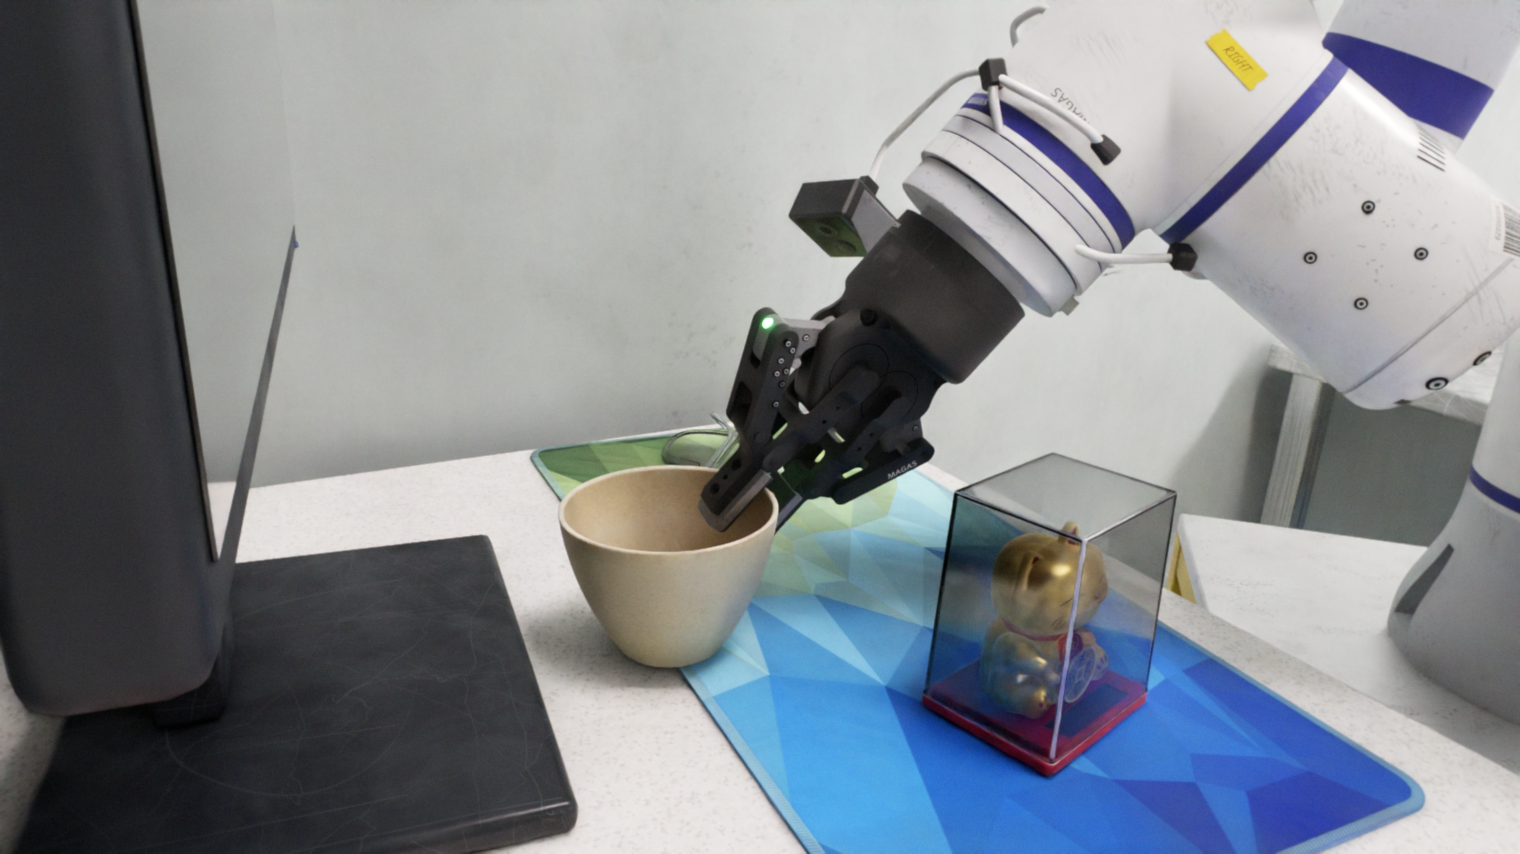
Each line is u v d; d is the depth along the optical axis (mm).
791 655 482
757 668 470
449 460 737
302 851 334
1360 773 417
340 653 445
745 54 755
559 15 680
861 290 460
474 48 660
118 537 165
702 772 402
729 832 371
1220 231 434
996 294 448
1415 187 404
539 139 698
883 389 485
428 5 639
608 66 707
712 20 734
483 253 703
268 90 441
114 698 174
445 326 706
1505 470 588
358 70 630
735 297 814
